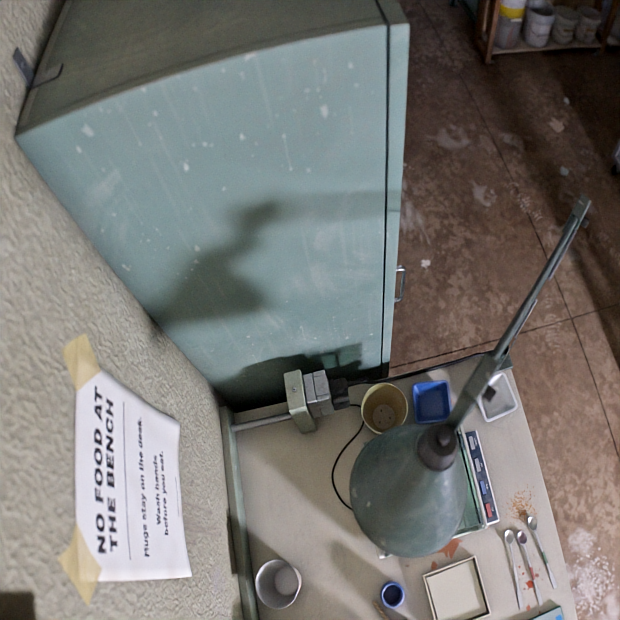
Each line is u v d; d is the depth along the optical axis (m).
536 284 0.505
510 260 2.159
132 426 0.538
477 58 2.827
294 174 0.503
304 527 0.907
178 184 0.474
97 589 0.369
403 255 2.216
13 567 0.266
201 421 0.828
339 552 0.881
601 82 2.689
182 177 0.468
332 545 0.888
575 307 2.026
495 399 0.986
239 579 0.816
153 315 0.675
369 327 0.869
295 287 0.698
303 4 0.396
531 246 2.183
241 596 0.801
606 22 2.605
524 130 2.519
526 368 1.927
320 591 0.850
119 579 0.412
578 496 1.674
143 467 0.542
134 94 0.370
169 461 0.632
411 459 0.465
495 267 2.149
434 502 0.468
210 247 0.575
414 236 2.257
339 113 0.445
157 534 0.534
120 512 0.456
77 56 0.407
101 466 0.440
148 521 0.518
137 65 0.381
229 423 0.963
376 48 0.389
